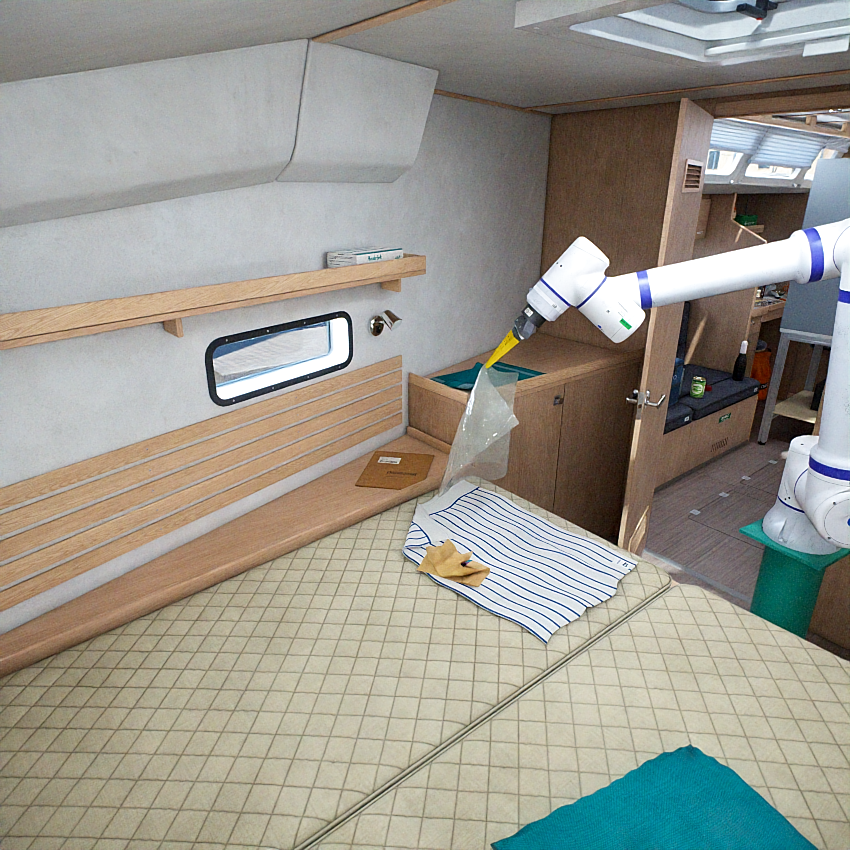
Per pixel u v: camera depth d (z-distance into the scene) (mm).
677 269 1529
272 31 1060
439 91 2071
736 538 3013
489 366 1578
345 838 893
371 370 2112
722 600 1418
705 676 1191
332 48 1406
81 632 1286
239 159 1390
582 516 2760
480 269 2558
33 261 1203
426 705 1120
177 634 1297
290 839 895
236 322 1623
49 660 1224
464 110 2227
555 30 1104
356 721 1085
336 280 1682
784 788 970
